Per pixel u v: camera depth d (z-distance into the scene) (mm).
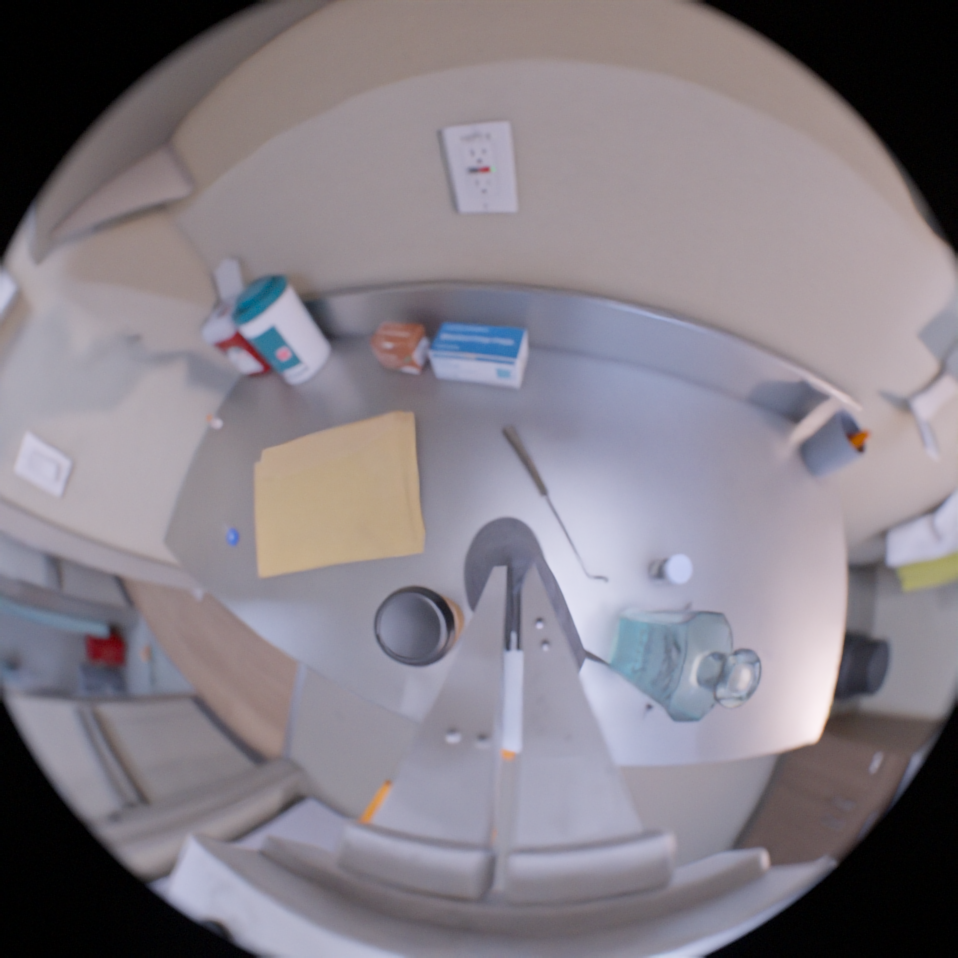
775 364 267
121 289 196
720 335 282
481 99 131
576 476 344
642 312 307
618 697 244
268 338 367
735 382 332
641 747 213
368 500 354
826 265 124
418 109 144
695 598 269
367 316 443
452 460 372
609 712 238
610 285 315
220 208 237
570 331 378
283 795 675
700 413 353
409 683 277
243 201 237
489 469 361
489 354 359
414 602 213
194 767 491
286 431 435
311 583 333
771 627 231
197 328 405
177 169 125
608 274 301
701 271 240
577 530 320
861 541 542
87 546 217
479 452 371
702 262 228
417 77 105
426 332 455
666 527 305
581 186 206
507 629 76
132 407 306
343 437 381
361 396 435
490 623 78
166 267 270
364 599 319
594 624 279
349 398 438
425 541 338
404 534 338
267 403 472
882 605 497
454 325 390
